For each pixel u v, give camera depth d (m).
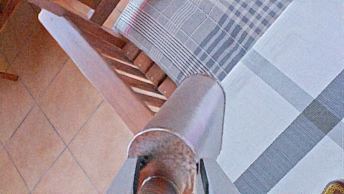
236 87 0.522
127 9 1.058
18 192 1.842
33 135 1.843
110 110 1.624
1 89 2.016
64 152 1.725
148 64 1.040
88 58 0.869
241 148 0.508
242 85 0.518
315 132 0.464
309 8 0.487
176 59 0.946
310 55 0.479
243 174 0.502
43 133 1.810
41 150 1.802
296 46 0.489
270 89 0.499
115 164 1.571
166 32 0.963
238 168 0.507
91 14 0.996
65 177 1.701
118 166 1.562
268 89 0.500
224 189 0.190
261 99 0.503
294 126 0.478
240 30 0.870
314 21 0.482
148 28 0.998
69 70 1.781
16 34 2.016
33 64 1.915
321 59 0.472
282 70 0.494
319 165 0.457
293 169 0.471
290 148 0.477
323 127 0.461
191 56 0.921
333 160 0.450
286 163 0.477
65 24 0.923
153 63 1.044
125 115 0.794
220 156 0.521
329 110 0.460
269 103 0.497
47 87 1.840
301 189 0.464
